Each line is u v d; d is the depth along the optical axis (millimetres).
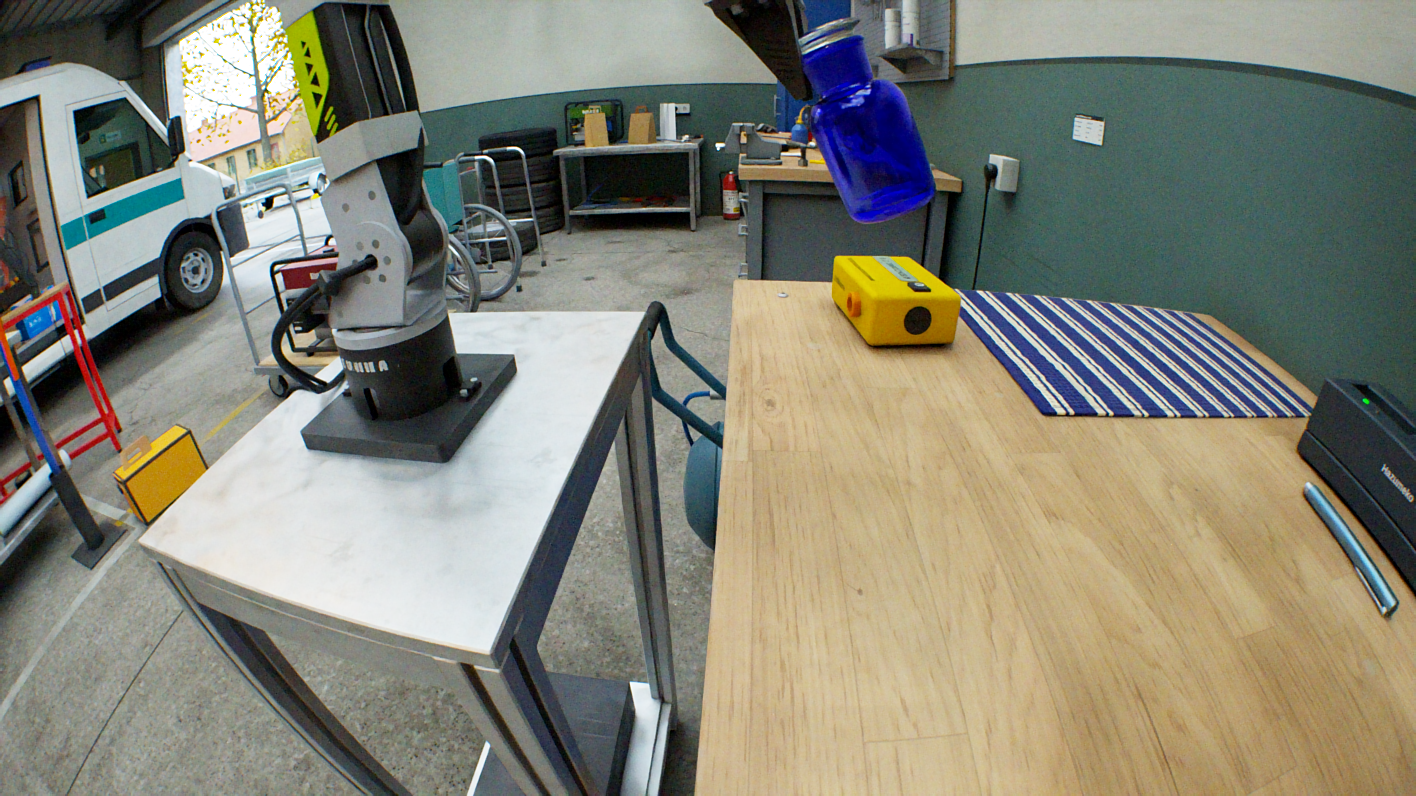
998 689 184
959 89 1466
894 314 439
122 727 710
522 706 261
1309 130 321
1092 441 329
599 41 4344
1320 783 86
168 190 3072
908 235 1704
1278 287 426
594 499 1636
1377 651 119
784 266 1797
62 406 2192
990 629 211
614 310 2982
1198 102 518
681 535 1500
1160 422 344
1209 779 119
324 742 400
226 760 761
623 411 509
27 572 995
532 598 289
